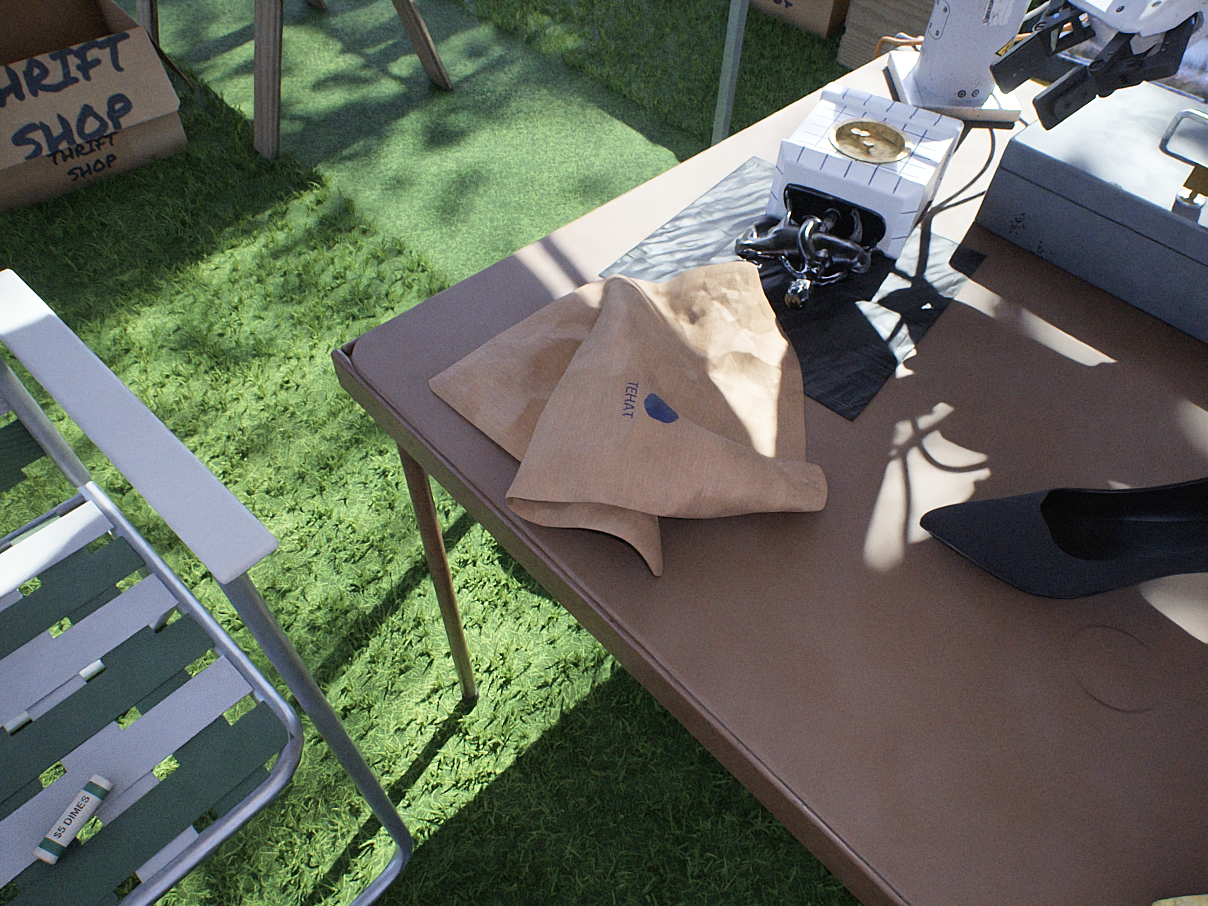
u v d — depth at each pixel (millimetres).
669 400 601
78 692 802
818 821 465
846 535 579
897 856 450
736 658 519
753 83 2392
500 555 1372
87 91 1847
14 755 763
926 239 790
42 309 785
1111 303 741
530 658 1271
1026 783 477
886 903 450
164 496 656
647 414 563
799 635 530
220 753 771
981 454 628
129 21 1929
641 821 1125
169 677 815
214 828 730
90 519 925
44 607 857
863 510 592
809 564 563
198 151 2094
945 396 664
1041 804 470
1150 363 694
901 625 537
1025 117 936
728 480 560
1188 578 565
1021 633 536
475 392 639
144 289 1762
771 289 737
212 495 658
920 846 454
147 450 684
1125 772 482
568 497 553
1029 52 677
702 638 527
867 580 557
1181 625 543
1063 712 504
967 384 673
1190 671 523
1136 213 694
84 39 2116
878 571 561
